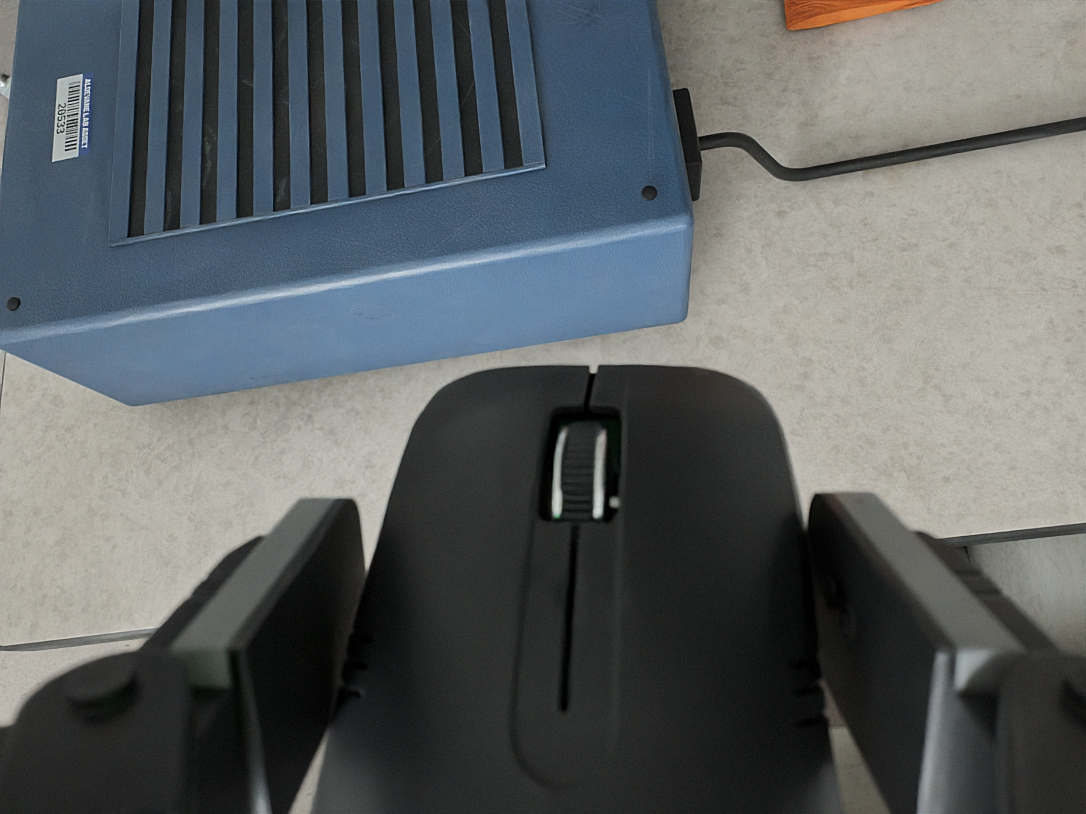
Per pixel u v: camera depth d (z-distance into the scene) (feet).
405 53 1.043
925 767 0.224
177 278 1.011
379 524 1.225
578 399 0.362
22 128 1.125
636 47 0.992
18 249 1.066
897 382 1.154
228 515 1.271
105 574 1.278
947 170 1.232
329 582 0.303
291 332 1.091
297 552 0.283
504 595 0.293
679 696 0.268
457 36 1.043
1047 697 0.188
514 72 1.006
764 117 1.310
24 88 1.145
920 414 1.136
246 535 1.257
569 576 0.330
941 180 1.229
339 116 1.033
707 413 0.351
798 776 0.264
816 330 1.195
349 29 1.076
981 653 0.212
